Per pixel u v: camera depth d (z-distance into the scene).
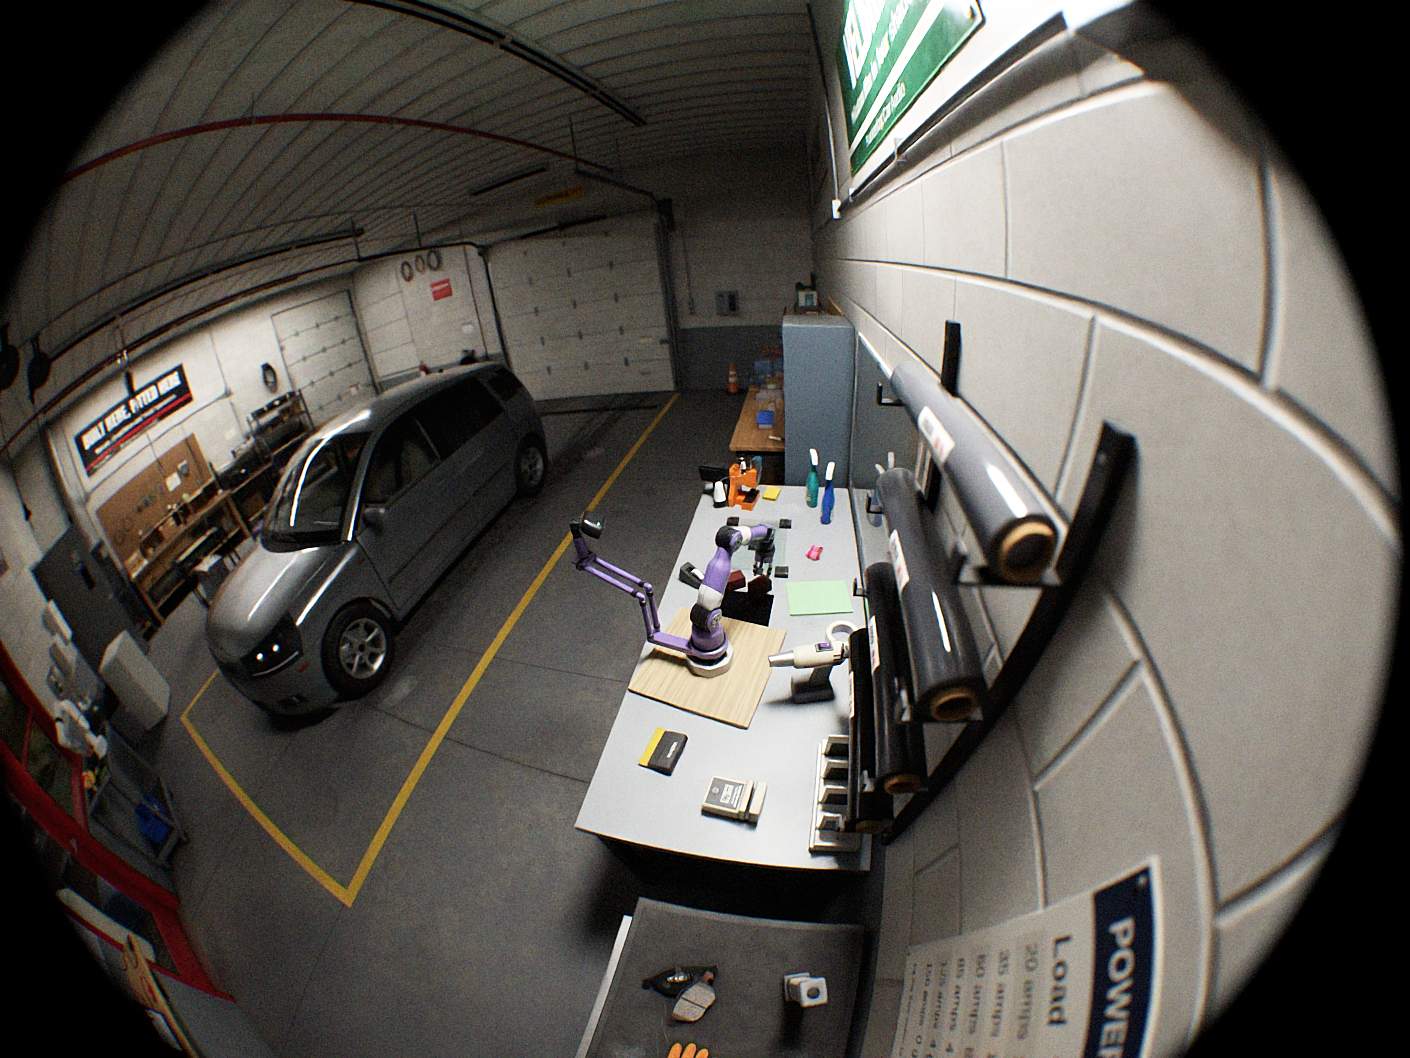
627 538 3.640
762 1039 0.457
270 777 1.810
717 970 0.604
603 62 1.726
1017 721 0.371
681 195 5.090
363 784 1.884
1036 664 0.354
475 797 1.876
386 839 1.622
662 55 1.732
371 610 2.471
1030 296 0.338
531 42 1.264
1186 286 0.114
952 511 0.665
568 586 3.214
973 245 0.455
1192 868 0.072
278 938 0.943
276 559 2.230
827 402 2.013
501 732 2.213
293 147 1.286
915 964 0.382
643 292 6.062
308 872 1.352
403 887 1.416
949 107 0.338
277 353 5.413
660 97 2.515
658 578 3.182
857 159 1.122
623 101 2.467
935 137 0.457
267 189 1.597
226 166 0.939
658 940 0.672
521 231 5.782
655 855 1.445
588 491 4.402
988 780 0.403
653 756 1.125
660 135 3.630
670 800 1.030
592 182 5.146
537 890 1.483
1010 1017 0.142
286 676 1.851
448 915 1.334
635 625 2.822
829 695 1.213
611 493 4.308
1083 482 0.289
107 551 2.256
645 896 1.462
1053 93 0.145
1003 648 0.439
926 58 0.337
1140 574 0.206
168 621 3.289
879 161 0.859
